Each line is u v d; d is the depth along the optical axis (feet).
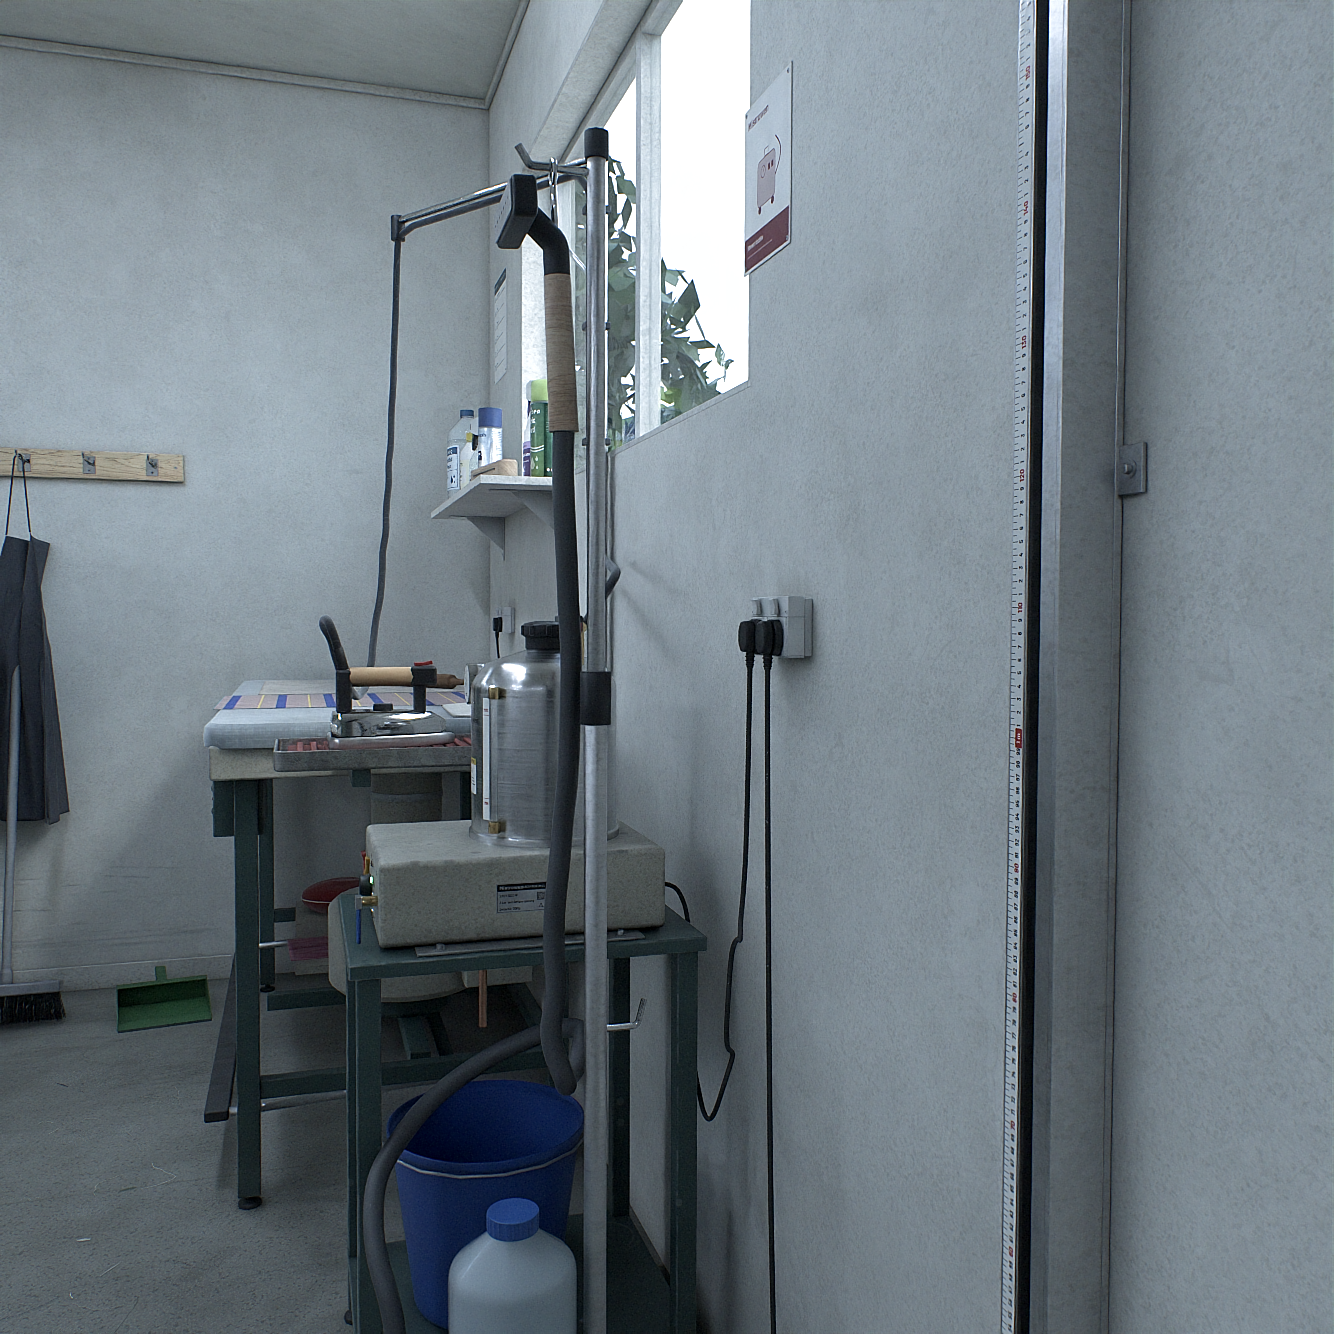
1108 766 2.843
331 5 10.158
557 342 4.242
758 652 4.595
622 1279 5.733
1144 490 2.748
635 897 5.251
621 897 5.231
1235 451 2.492
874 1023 4.082
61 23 10.484
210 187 11.295
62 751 10.927
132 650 11.235
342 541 11.772
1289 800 2.363
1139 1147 2.794
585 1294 4.406
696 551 5.871
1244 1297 2.485
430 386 11.974
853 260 4.194
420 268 11.904
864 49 4.101
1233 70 2.490
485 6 10.166
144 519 11.226
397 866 4.939
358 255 11.721
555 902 4.406
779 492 4.853
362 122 11.688
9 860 10.363
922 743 3.754
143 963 11.332
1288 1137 2.371
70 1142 7.964
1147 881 2.761
